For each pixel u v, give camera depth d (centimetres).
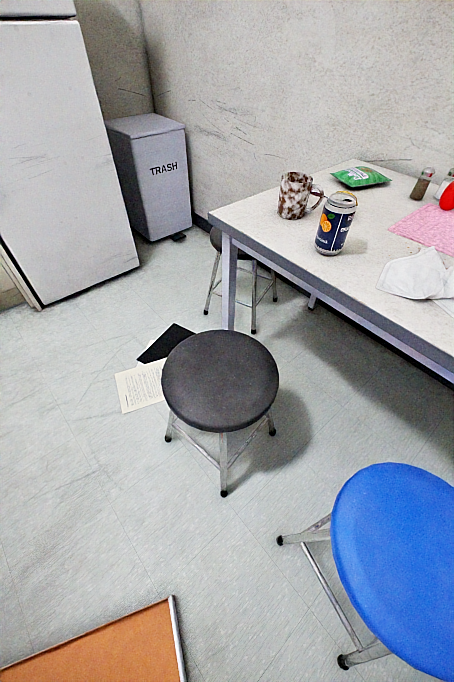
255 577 86.2
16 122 107.6
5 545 90.1
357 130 108.8
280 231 74.4
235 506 98.4
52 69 105.8
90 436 113.3
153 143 164.0
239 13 120.8
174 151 174.6
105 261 163.6
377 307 56.0
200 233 216.0
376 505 58.5
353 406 124.0
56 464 106.2
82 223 143.7
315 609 81.9
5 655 75.0
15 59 98.6
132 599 82.5
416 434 116.4
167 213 196.1
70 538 91.6
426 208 83.9
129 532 93.0
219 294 146.6
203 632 78.4
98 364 135.9
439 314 55.1
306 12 102.9
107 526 93.9
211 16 130.8
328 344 146.7
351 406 124.0
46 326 151.2
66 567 86.9
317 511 97.9
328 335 150.8
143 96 185.5
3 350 140.3
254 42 121.9
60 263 147.9
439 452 111.8
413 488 60.7
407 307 56.2
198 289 173.3
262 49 120.8
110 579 85.3
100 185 139.0
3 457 107.5
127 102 181.7
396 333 54.3
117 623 78.9
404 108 95.3
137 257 176.2
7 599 82.0
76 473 104.3
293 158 134.3
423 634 46.5
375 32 91.6
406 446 113.1
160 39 160.2
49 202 129.3
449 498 59.6
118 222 155.5
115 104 178.2
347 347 145.7
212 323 154.9
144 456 108.7
